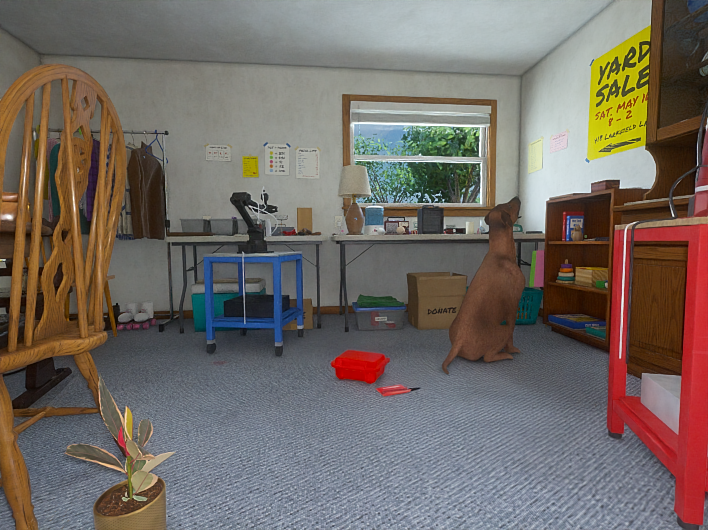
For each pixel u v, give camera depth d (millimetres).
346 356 1830
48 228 1157
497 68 3369
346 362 1783
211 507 943
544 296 2707
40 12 2496
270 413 1459
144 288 3269
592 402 1531
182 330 2769
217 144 3256
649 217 1708
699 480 837
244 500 967
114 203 1132
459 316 2106
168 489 1014
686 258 1541
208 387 1728
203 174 3260
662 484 1015
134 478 809
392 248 3503
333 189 3400
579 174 2772
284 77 3282
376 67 3328
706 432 827
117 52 3026
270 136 3303
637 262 1787
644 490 992
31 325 851
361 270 3483
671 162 1872
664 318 1646
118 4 2420
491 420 1386
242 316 2278
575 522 882
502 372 1889
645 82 2207
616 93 2419
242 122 3267
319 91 3325
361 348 2337
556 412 1445
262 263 3372
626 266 1205
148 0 2383
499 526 872
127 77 3135
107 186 1073
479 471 1080
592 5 2476
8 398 814
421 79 3423
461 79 3467
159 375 1891
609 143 2485
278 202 3351
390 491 997
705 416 825
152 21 2609
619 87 2395
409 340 2515
